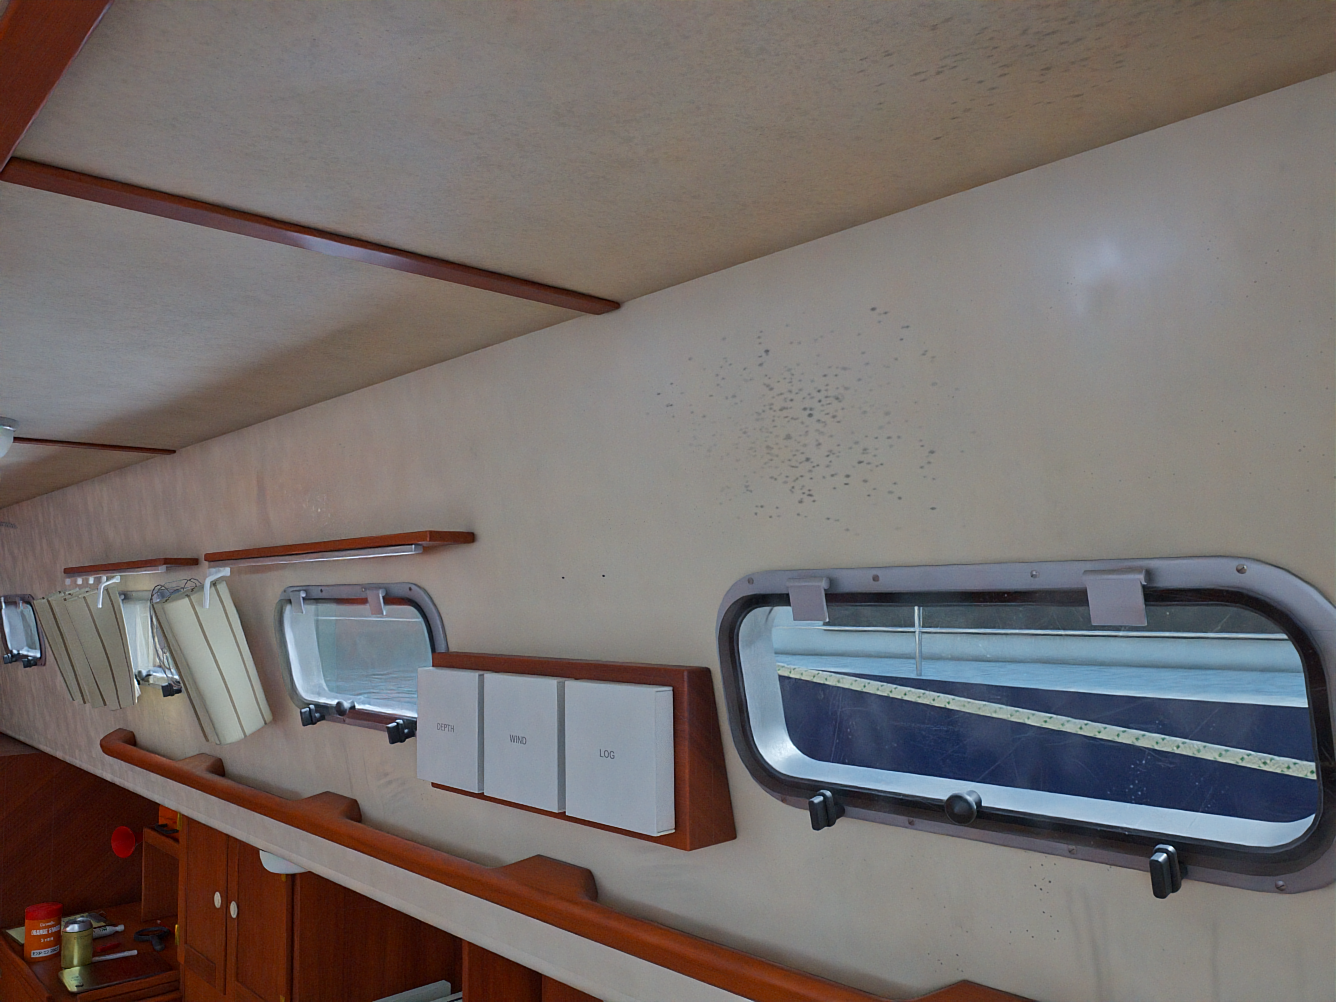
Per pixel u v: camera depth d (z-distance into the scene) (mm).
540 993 1571
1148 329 575
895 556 719
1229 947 592
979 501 667
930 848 734
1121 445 596
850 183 628
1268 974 578
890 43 467
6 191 619
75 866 2894
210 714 1451
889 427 707
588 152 579
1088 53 477
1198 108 533
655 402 870
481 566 1100
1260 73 496
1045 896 674
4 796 2788
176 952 2562
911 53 476
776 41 464
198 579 1733
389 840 1243
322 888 1940
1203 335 555
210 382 1181
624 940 920
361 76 490
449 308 891
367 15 438
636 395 886
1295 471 533
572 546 981
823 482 755
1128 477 595
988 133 561
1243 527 555
